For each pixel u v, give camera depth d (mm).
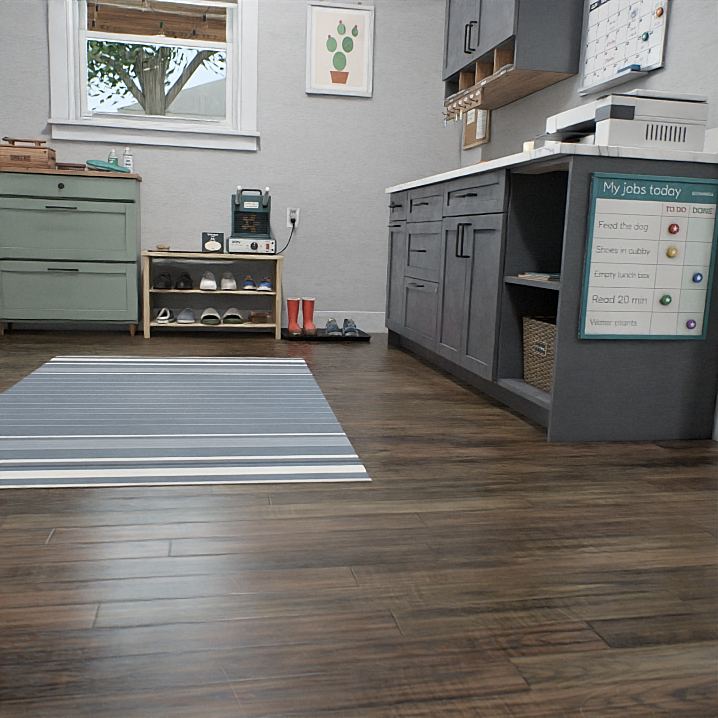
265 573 1324
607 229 2184
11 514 1554
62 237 4099
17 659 1033
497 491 1810
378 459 2039
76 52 4314
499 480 1895
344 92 4536
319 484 1814
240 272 4617
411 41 4586
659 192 2197
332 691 985
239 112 4453
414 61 4611
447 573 1350
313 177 4607
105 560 1353
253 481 1807
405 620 1177
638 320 2256
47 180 4027
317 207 4644
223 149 4471
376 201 4713
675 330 2288
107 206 4112
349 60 4520
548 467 2022
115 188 4104
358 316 4802
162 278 4231
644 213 2199
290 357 3725
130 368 3248
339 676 1020
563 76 3325
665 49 2637
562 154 2146
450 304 3175
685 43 2535
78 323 4459
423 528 1559
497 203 2639
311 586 1281
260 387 2939
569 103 3347
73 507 1606
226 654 1063
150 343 4028
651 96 2179
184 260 4536
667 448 2261
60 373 3078
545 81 3439
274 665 1040
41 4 4142
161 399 2664
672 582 1346
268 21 4398
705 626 1192
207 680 1000
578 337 2232
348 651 1083
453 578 1331
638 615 1220
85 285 4166
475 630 1154
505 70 3297
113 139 4321
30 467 1853
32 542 1419
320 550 1430
